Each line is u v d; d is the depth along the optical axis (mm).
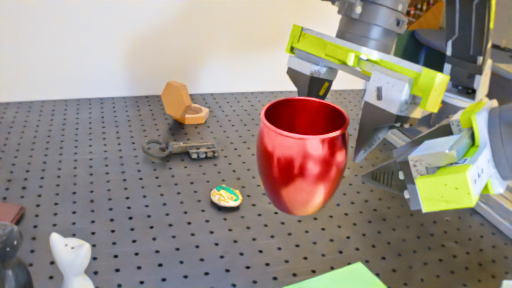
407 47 2597
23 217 579
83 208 612
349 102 1097
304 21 1069
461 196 258
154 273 512
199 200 660
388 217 657
